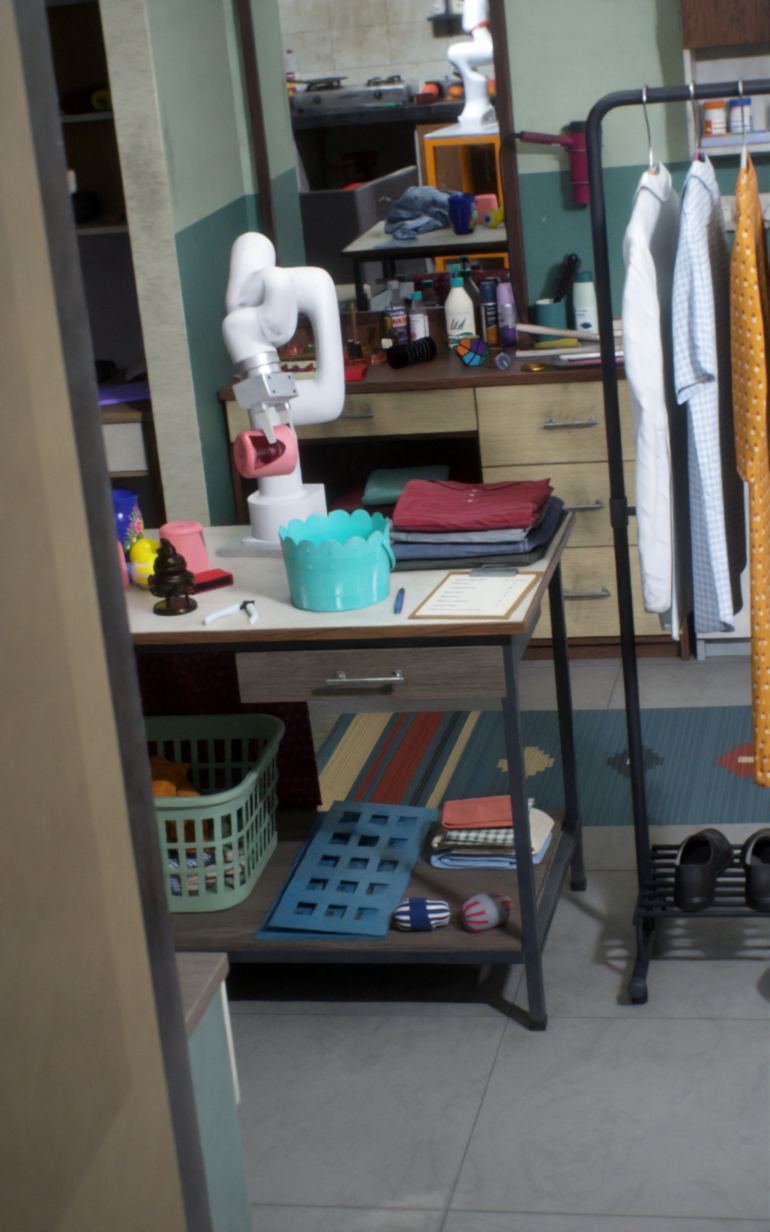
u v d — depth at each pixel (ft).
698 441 11.808
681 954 13.488
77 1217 5.300
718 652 18.422
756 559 11.900
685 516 12.856
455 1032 12.856
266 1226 11.171
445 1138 11.784
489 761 16.700
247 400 12.622
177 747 14.478
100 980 5.511
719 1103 11.840
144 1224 5.797
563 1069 12.338
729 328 12.846
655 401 11.765
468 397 18.034
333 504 18.515
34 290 5.276
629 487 17.986
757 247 12.275
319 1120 12.085
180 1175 6.466
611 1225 10.879
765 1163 11.257
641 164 18.632
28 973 5.028
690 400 11.761
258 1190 11.490
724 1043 12.430
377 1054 12.705
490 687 12.187
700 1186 11.121
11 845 4.957
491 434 18.088
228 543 13.779
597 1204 11.062
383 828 14.239
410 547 12.955
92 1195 5.411
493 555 12.899
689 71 17.735
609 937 13.797
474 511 13.134
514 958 12.665
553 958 13.606
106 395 18.831
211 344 18.338
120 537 13.664
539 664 18.668
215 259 18.517
